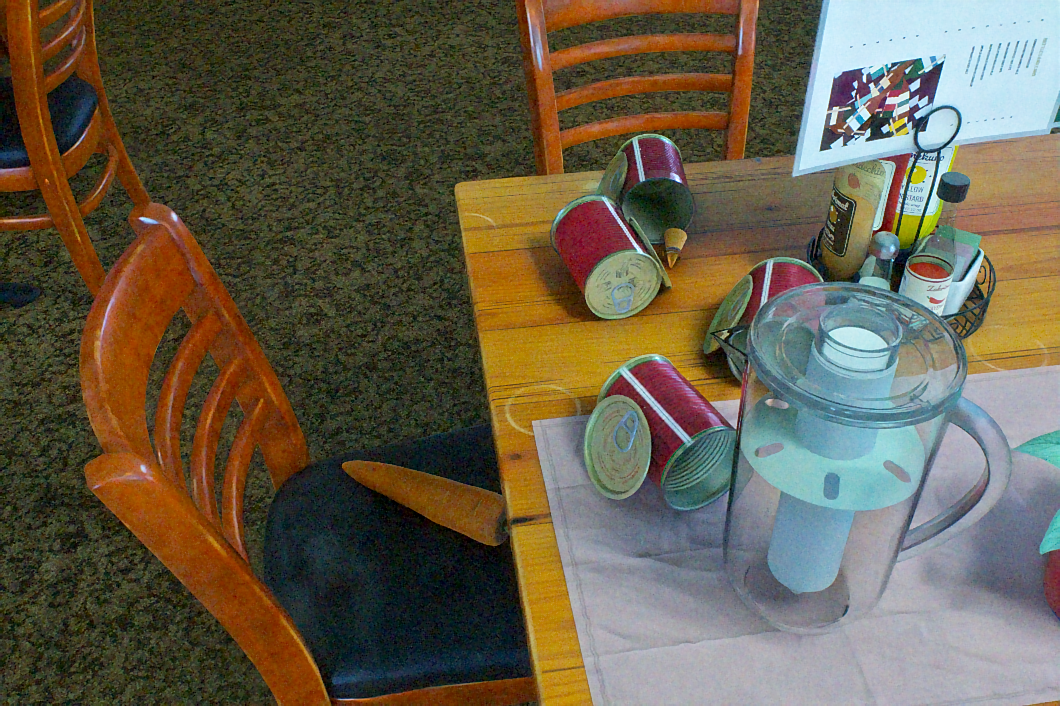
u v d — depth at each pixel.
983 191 1.306
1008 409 0.987
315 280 2.470
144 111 3.187
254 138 3.040
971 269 1.071
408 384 2.170
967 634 0.790
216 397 1.161
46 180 2.063
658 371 0.906
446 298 2.408
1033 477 0.918
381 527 1.242
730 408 0.992
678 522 0.881
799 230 1.239
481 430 1.379
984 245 1.210
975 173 1.342
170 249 1.114
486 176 2.851
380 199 2.761
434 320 2.342
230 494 1.135
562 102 1.768
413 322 2.337
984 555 0.849
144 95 3.276
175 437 1.034
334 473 1.316
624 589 0.826
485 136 3.036
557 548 0.861
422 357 2.239
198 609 1.726
